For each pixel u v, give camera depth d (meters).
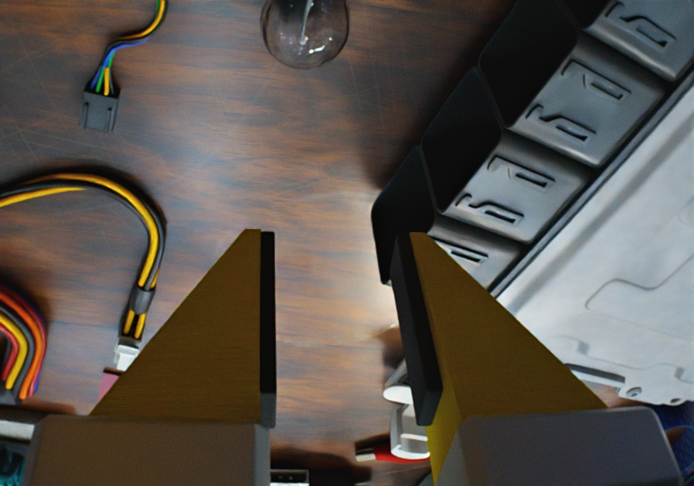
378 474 0.370
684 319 0.218
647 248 0.191
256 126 0.207
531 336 0.086
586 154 0.171
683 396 0.265
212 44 0.187
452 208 0.181
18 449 0.317
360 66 0.194
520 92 0.186
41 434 0.064
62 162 0.212
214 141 0.210
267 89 0.198
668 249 0.192
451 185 0.197
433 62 0.194
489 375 0.079
